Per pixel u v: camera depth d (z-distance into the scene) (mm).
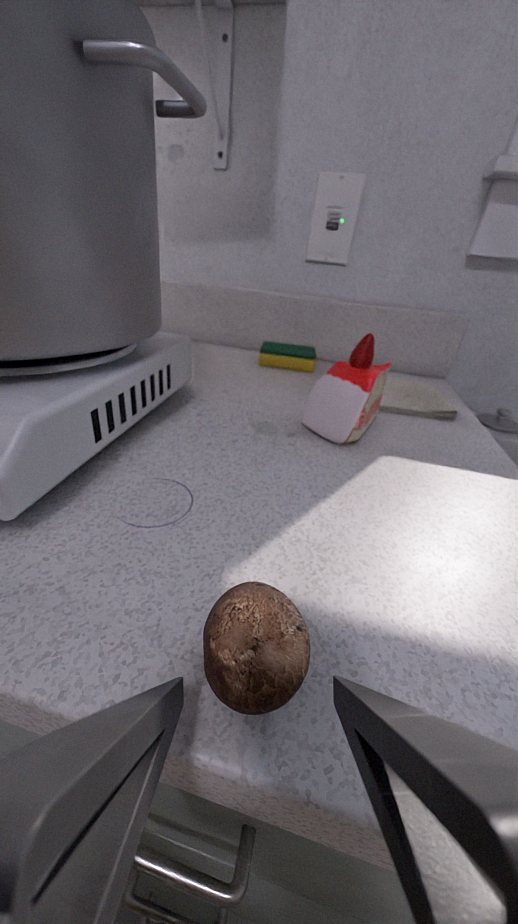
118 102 205
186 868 215
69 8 169
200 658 157
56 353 231
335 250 554
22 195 185
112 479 266
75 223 207
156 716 97
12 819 52
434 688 155
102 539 213
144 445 314
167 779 142
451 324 545
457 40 422
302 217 548
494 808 52
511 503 285
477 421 435
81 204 206
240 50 472
